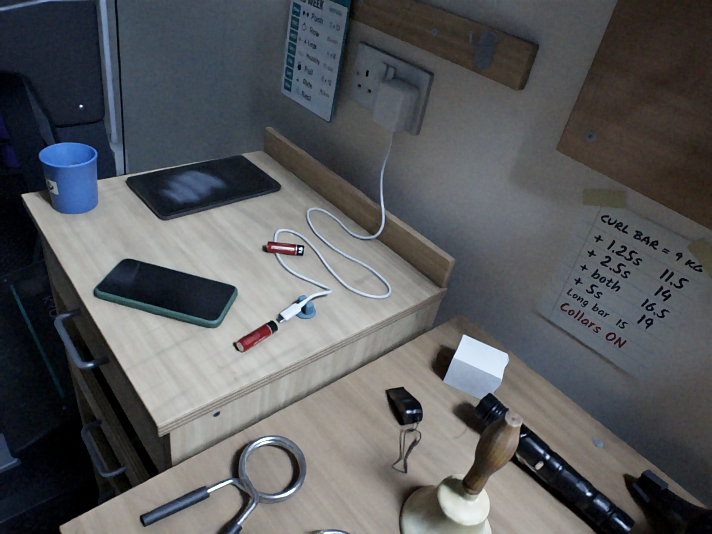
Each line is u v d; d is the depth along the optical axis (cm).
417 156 73.6
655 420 57.5
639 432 59.4
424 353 62.0
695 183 46.4
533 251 63.6
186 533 40.7
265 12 90.7
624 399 59.8
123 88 153.7
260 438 46.6
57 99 74.0
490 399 52.2
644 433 59.0
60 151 68.2
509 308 68.9
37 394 122.7
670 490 48.5
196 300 58.0
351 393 55.2
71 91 74.6
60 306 81.4
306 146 92.7
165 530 40.6
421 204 75.6
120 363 50.5
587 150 53.2
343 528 43.3
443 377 59.4
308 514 43.8
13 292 146.0
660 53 45.6
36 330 136.5
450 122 67.6
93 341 64.8
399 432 52.2
